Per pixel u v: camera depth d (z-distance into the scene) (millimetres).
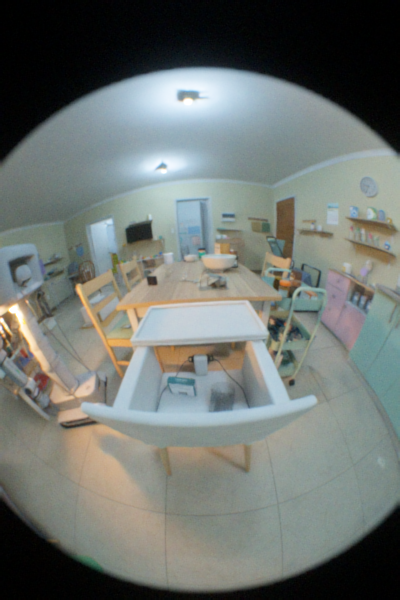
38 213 1218
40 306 2121
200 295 682
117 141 596
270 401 282
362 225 833
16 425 482
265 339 421
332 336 1498
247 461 461
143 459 655
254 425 149
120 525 236
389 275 685
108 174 1356
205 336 409
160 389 492
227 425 136
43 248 2152
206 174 2194
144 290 809
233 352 1428
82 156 566
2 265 188
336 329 1414
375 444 376
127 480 518
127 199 2656
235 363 1310
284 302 707
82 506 251
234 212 2985
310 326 1708
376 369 690
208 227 3373
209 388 491
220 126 611
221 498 462
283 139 632
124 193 2511
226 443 282
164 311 572
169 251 3600
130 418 136
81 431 729
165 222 3151
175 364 1336
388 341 578
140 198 2696
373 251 823
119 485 477
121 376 1195
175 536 243
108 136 435
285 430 760
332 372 1068
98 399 843
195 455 696
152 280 854
